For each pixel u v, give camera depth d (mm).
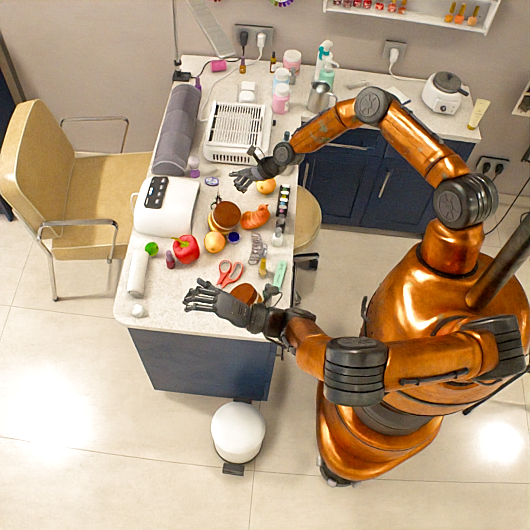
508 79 2113
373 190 2338
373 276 2520
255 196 1767
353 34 2017
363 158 2169
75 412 2098
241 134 1808
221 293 1050
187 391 2076
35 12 2001
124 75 2279
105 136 2627
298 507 1957
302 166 2244
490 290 1063
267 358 1692
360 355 750
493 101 2226
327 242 2607
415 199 2374
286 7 1937
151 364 1840
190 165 1743
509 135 2387
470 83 2158
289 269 1628
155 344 1672
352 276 2514
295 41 2071
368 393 758
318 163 2229
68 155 2088
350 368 755
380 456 1723
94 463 1995
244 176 1586
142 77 2285
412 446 1626
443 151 1126
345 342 785
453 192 1081
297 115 1984
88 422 2080
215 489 1977
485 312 1141
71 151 2122
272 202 1758
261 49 2071
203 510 1931
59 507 1895
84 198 2093
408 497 1991
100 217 2045
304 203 2121
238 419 1854
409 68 2131
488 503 1984
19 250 2487
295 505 1960
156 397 2157
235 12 1973
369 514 1952
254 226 1676
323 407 1914
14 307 2326
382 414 1559
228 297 1052
